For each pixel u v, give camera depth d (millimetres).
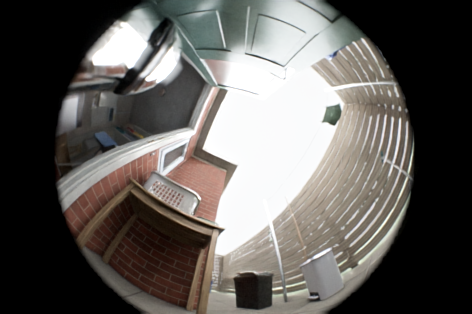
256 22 158
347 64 322
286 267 847
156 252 449
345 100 901
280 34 191
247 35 262
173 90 1716
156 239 557
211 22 175
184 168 1733
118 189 410
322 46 135
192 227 533
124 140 1010
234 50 412
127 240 346
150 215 638
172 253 528
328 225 761
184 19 123
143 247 408
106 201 274
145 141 677
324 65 657
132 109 1807
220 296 732
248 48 376
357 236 285
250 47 362
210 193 1511
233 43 341
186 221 550
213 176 1957
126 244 309
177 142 1282
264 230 1954
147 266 281
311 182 1442
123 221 442
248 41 311
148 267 279
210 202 1348
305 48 207
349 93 693
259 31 212
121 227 392
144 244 439
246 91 1305
